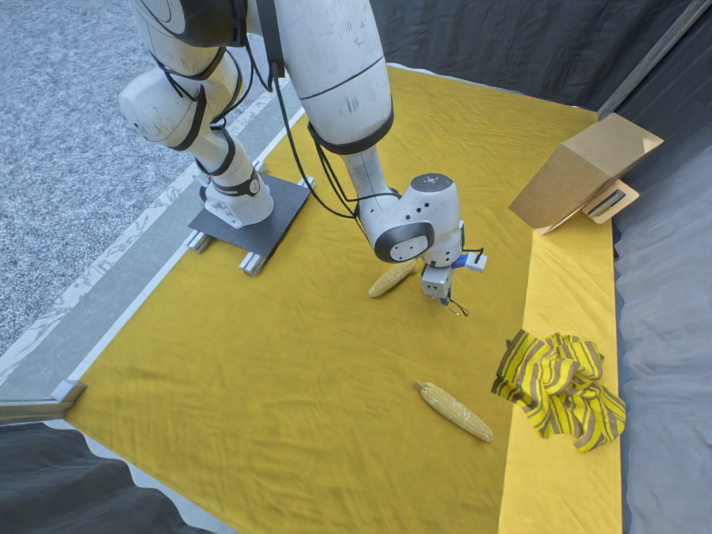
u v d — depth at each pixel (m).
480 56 1.101
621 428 0.541
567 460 0.536
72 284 1.601
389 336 0.654
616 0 0.836
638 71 0.916
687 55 0.769
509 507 0.502
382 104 0.276
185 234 1.775
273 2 0.211
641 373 0.587
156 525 0.441
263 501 0.505
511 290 0.713
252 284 0.719
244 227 0.752
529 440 0.553
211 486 0.515
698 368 0.485
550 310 0.687
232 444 0.548
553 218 0.735
